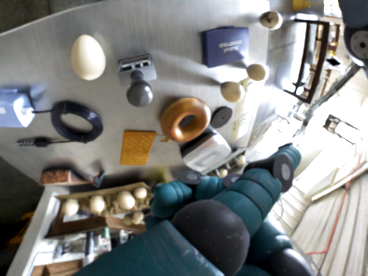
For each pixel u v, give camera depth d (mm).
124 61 159
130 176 228
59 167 131
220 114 289
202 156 253
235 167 460
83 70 107
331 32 1431
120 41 156
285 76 2449
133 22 158
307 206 1118
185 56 209
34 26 86
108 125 176
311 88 1960
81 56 104
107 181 200
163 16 174
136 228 658
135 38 165
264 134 3007
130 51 167
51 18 98
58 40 112
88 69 110
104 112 168
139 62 158
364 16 55
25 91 90
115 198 211
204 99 257
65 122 135
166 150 253
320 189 1034
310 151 3584
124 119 188
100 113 165
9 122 57
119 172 210
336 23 2240
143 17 162
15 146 76
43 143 106
